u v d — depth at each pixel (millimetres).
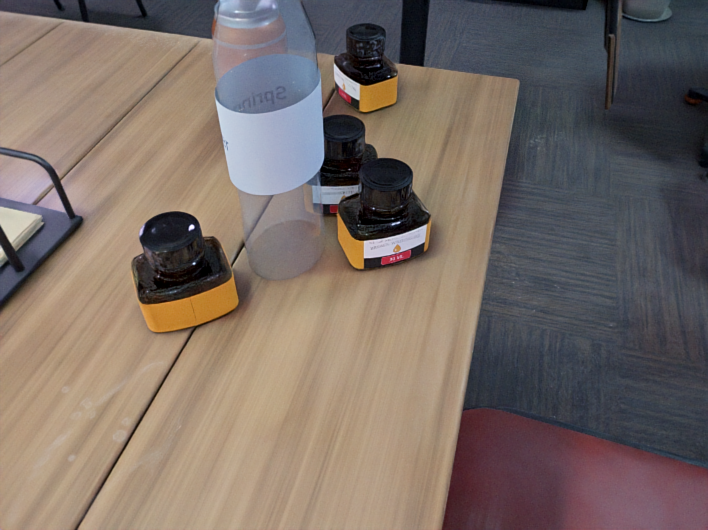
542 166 1990
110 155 471
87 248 398
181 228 322
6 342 344
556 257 1693
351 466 291
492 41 2624
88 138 487
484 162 463
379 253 372
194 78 555
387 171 357
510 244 1731
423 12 1655
